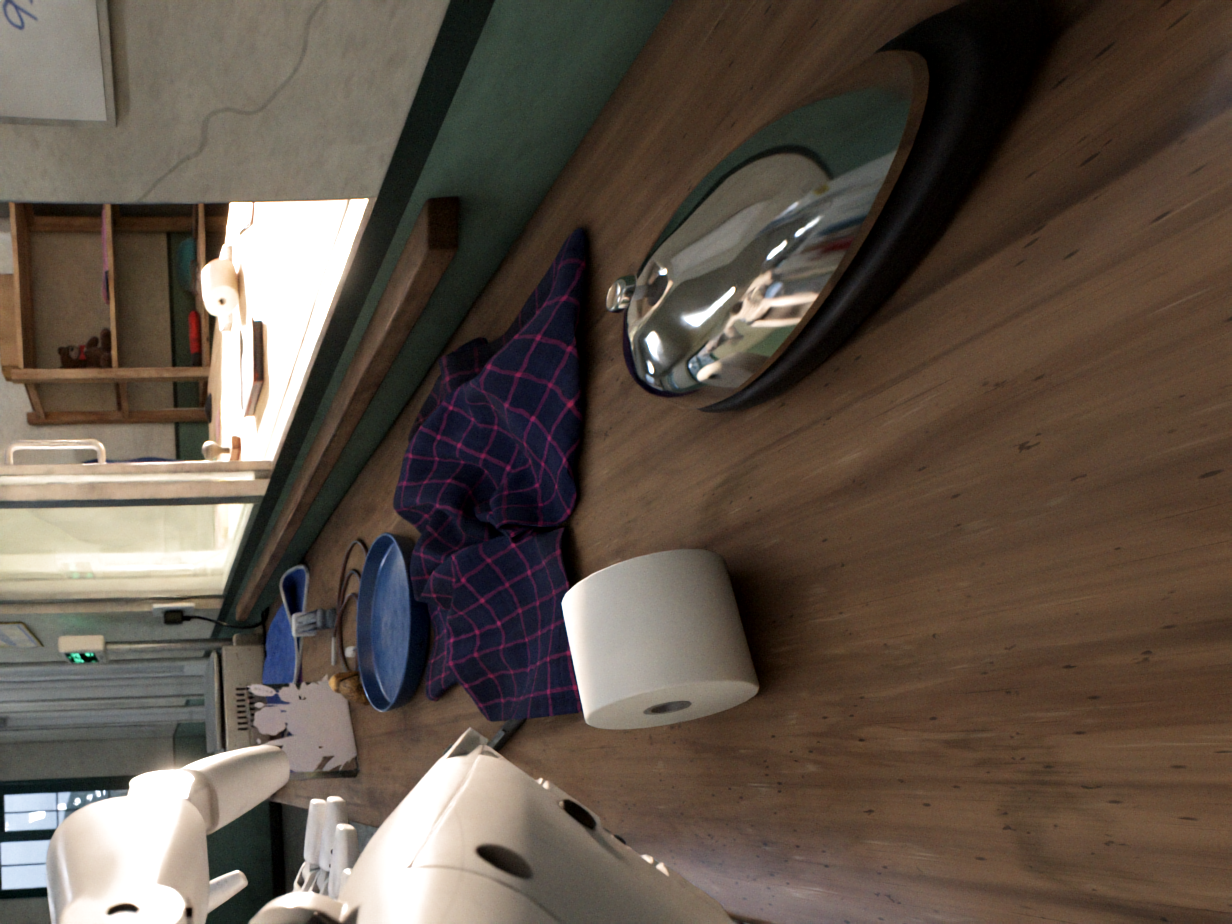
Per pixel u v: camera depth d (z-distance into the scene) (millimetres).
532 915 76
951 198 267
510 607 504
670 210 373
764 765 316
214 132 416
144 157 429
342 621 972
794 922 307
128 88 393
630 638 311
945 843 258
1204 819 222
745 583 322
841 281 277
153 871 100
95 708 3784
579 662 333
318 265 743
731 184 284
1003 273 257
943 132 265
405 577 714
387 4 371
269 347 1037
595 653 323
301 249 817
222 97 399
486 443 512
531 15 385
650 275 301
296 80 394
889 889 274
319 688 963
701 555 312
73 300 3557
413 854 87
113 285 3155
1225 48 241
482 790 102
